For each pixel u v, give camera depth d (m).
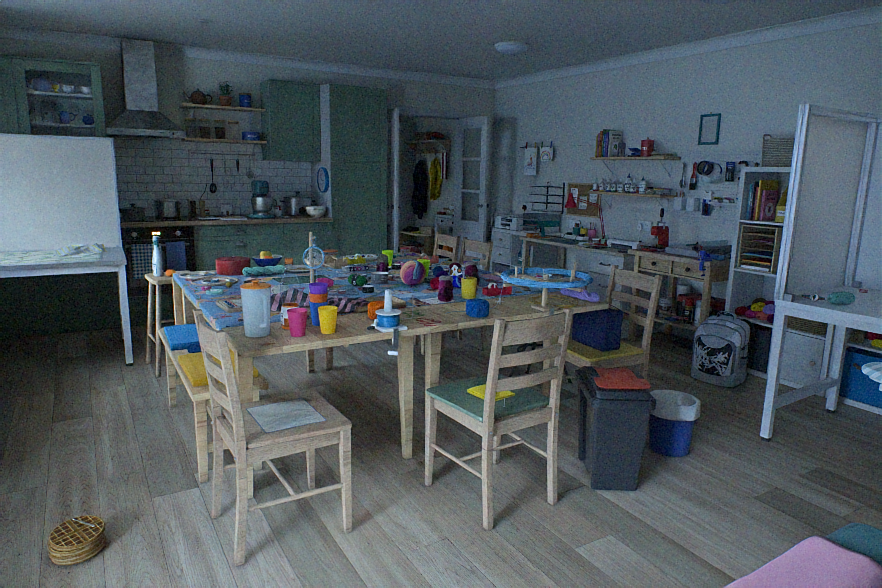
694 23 4.315
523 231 6.521
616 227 5.859
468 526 2.419
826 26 4.094
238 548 2.139
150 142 5.546
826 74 4.131
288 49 5.584
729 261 4.483
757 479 2.842
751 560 2.242
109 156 4.598
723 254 4.726
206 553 2.217
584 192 6.174
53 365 4.227
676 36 4.732
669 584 2.102
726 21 4.240
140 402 3.605
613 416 2.616
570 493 2.685
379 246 6.291
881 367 1.616
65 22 4.689
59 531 2.189
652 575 2.147
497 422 2.367
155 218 5.393
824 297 3.198
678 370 4.400
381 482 2.744
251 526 2.390
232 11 4.248
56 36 5.037
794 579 1.210
